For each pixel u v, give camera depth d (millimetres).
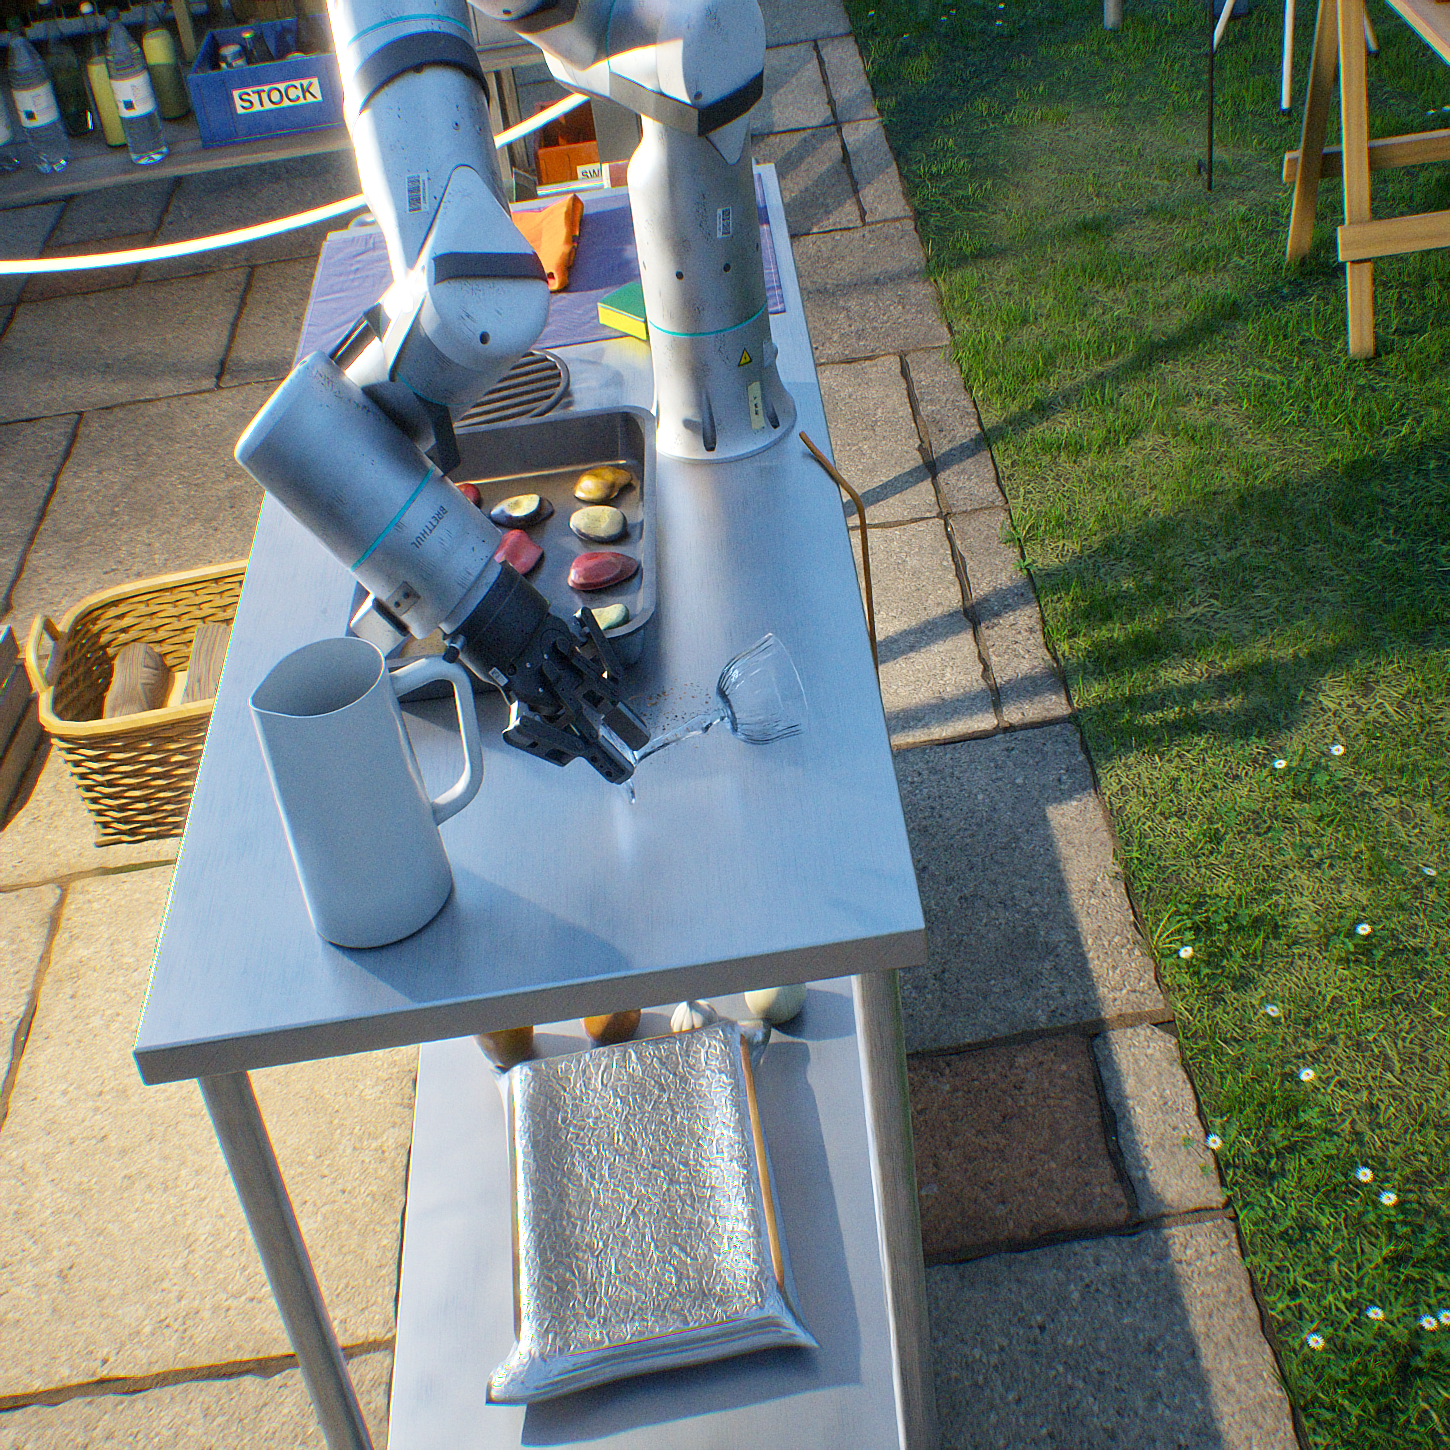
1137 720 3036
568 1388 1926
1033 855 2832
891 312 4182
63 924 2952
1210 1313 2214
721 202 1859
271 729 1400
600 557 1836
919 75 5213
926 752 3039
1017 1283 2275
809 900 1470
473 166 1409
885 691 3168
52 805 3184
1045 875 2797
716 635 1747
